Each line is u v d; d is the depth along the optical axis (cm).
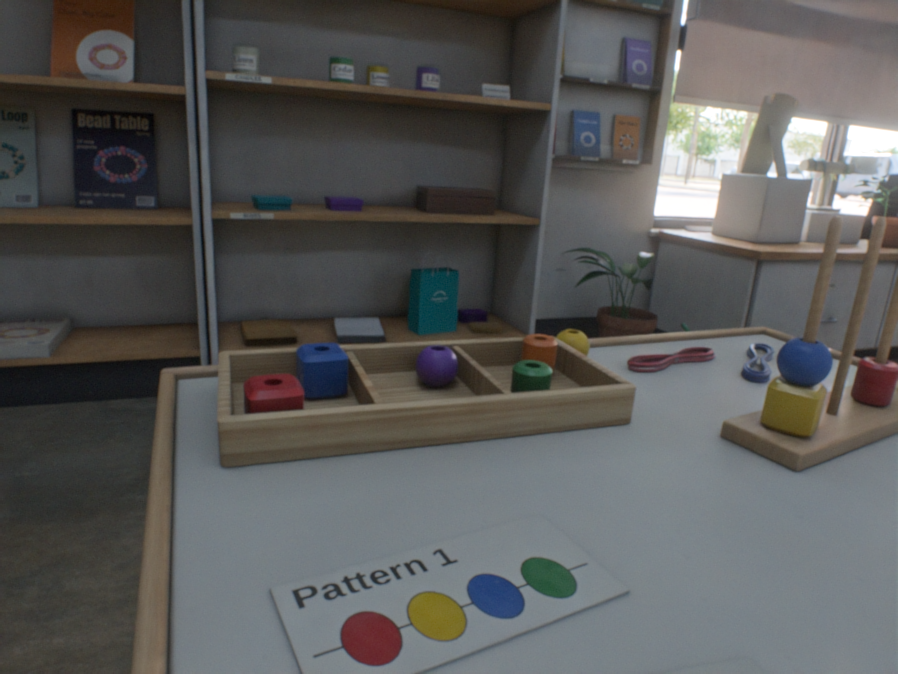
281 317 200.1
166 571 26.8
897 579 29.9
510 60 202.0
